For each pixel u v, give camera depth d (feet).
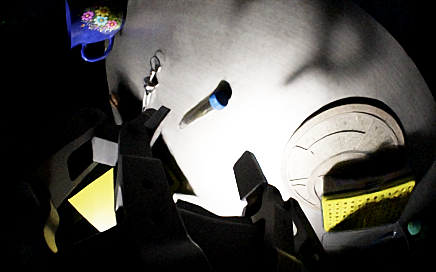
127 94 1.072
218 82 0.552
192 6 0.424
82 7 0.353
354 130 0.311
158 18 0.532
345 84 0.292
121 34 0.748
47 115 3.646
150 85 0.733
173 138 0.948
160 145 1.124
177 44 0.560
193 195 1.269
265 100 0.481
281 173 0.560
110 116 5.687
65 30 6.810
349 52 0.240
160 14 0.514
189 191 1.271
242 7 0.347
